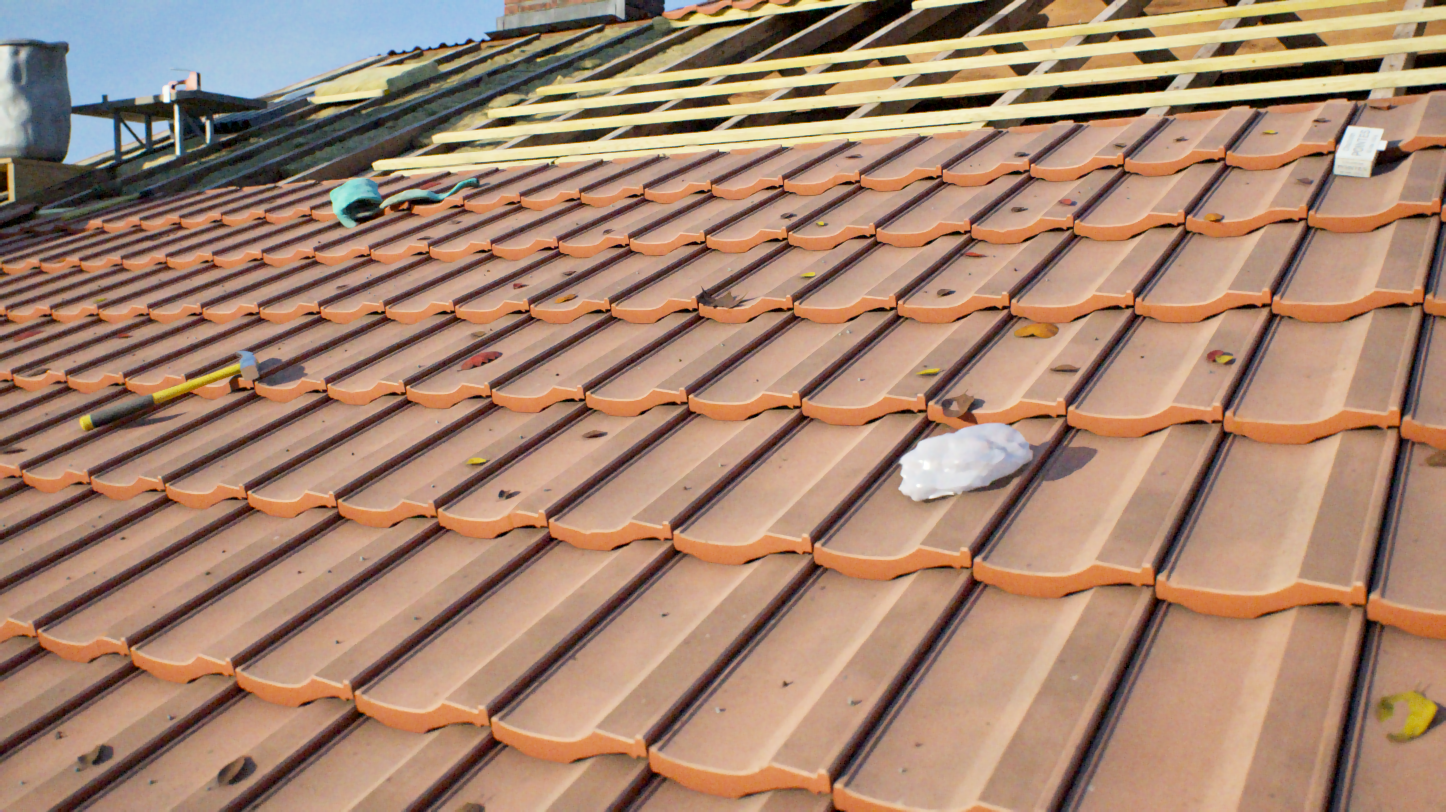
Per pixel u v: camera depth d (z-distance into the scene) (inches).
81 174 239.88
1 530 84.34
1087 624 52.77
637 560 65.24
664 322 95.88
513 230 125.90
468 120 215.53
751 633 57.12
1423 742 43.92
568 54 262.58
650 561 64.40
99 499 89.00
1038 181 110.64
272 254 138.95
